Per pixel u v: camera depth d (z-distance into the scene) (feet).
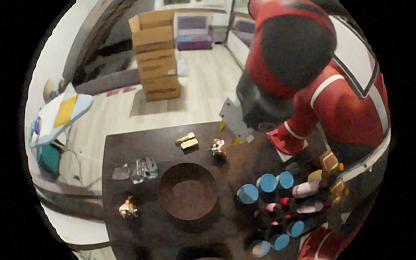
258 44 0.398
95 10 1.831
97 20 2.313
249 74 0.507
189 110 5.207
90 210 2.637
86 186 3.068
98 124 4.460
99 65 5.944
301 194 1.190
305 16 0.188
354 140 0.435
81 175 3.217
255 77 0.478
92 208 2.710
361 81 0.426
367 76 0.320
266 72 0.419
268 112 0.457
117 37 6.979
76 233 0.555
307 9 0.168
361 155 0.389
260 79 0.462
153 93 4.970
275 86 0.437
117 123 4.592
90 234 0.856
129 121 4.697
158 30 2.946
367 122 0.319
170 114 5.031
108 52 7.234
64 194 1.313
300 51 0.274
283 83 0.407
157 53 3.602
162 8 6.143
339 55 0.604
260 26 0.368
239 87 0.612
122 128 4.504
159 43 3.353
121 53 5.984
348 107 0.490
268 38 0.328
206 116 5.126
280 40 0.295
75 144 3.786
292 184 1.287
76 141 3.867
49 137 1.035
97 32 3.360
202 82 6.169
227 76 6.622
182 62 6.553
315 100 0.775
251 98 0.515
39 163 1.347
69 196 1.484
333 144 0.638
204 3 6.626
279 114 0.452
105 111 4.838
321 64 0.277
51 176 2.346
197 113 5.164
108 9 2.165
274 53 0.339
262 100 0.459
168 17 3.300
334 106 0.594
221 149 1.408
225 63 7.335
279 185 1.335
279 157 1.610
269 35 0.318
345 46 0.471
